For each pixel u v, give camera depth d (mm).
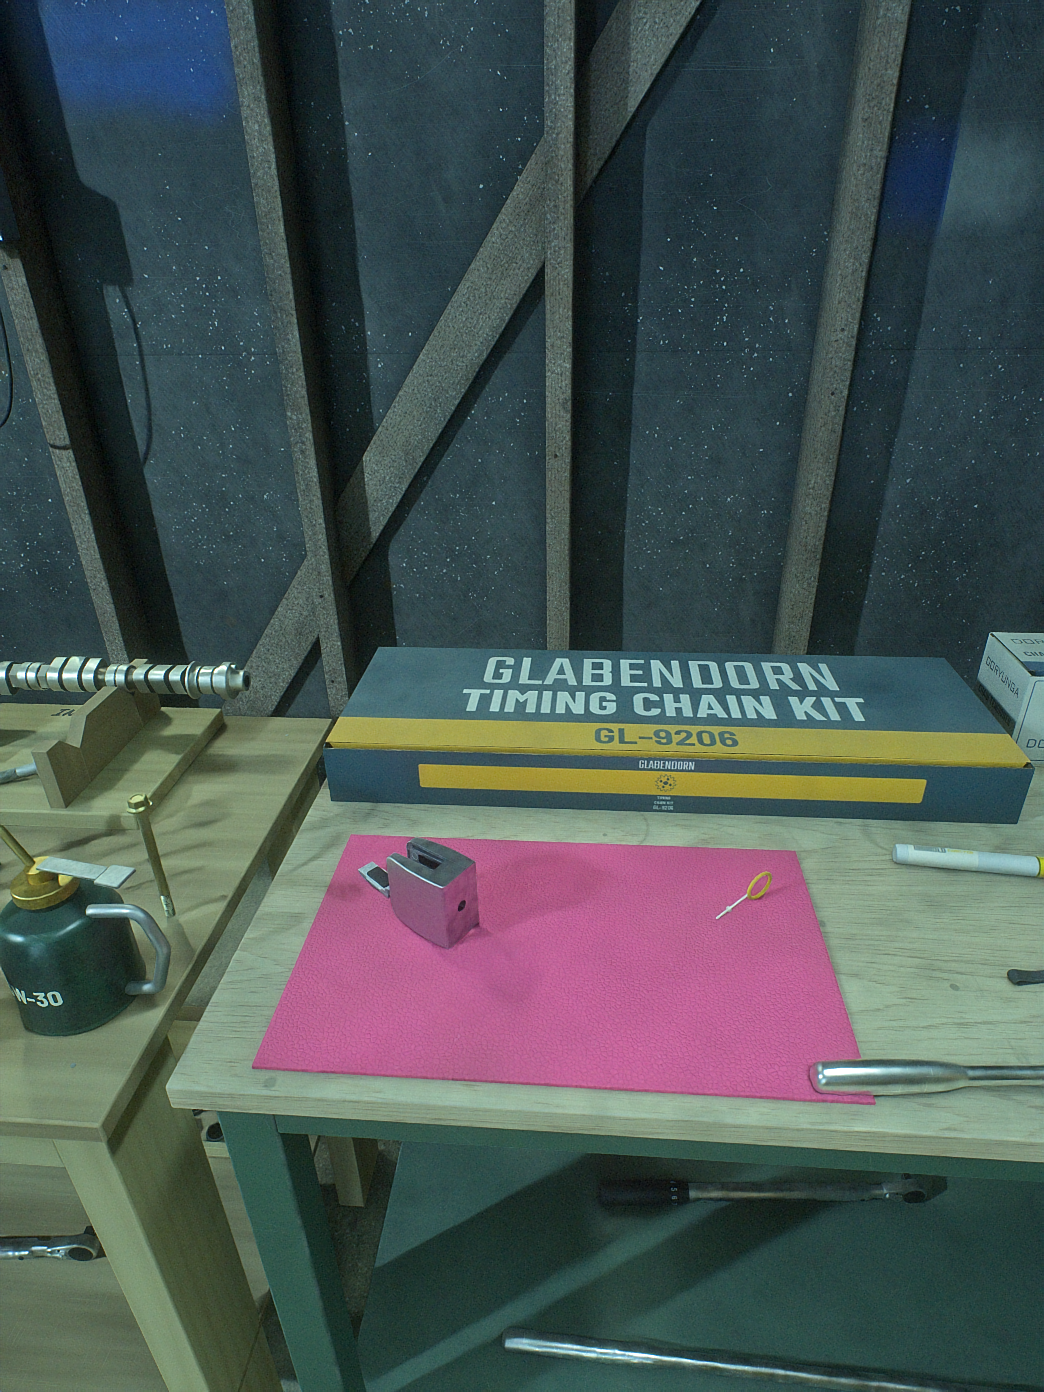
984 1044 499
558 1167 1013
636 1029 509
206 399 1383
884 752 678
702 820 698
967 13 1075
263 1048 501
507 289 1249
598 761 689
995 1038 503
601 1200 959
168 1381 707
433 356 1302
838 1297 884
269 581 1532
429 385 1324
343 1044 502
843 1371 811
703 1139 466
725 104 1139
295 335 1243
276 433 1401
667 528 1426
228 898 681
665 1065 486
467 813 712
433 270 1265
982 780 669
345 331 1316
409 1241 940
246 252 1272
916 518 1387
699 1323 864
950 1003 527
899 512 1384
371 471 1397
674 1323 865
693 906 603
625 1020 515
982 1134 449
